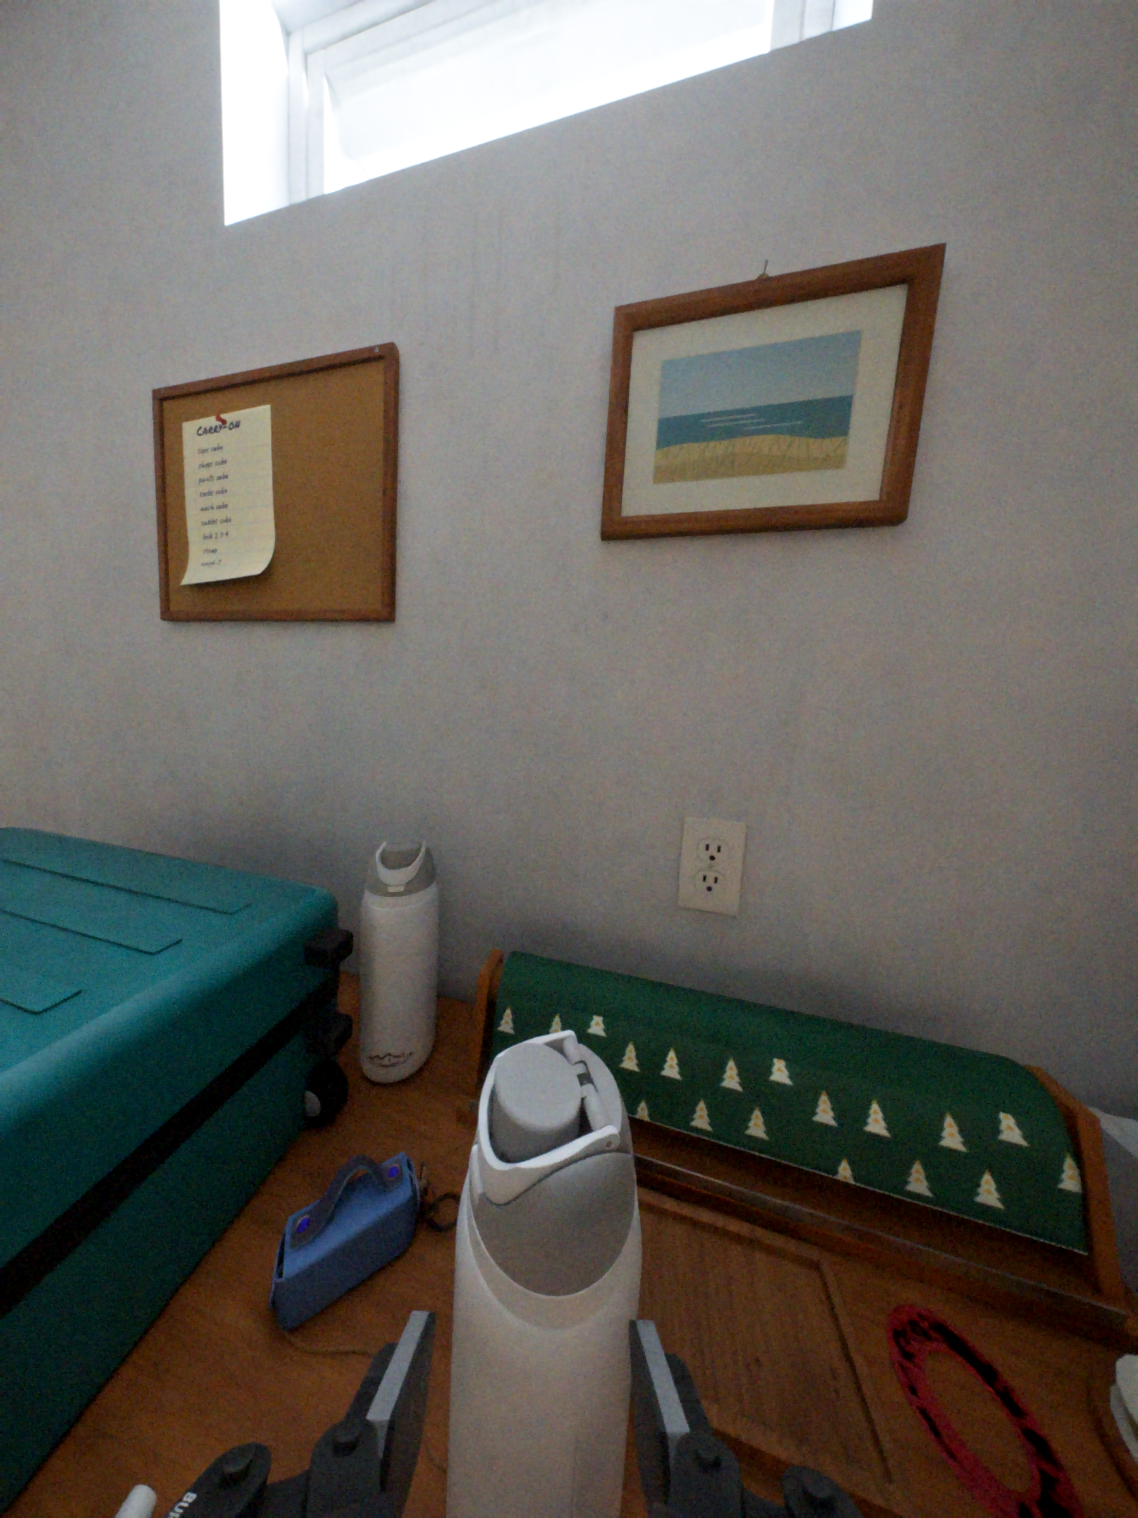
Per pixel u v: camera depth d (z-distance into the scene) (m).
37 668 0.681
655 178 0.390
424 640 0.492
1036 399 0.332
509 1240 0.129
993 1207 0.266
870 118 0.345
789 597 0.389
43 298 0.609
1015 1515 0.189
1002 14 0.319
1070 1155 0.263
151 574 0.598
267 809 0.577
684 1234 0.284
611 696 0.440
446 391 0.460
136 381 0.576
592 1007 0.351
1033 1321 0.255
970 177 0.332
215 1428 0.203
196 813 0.613
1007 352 0.335
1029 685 0.348
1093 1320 0.247
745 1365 0.228
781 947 0.416
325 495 0.500
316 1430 0.204
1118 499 0.325
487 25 0.529
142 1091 0.218
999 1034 0.374
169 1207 0.237
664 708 0.427
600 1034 0.341
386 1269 0.262
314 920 0.336
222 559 0.545
